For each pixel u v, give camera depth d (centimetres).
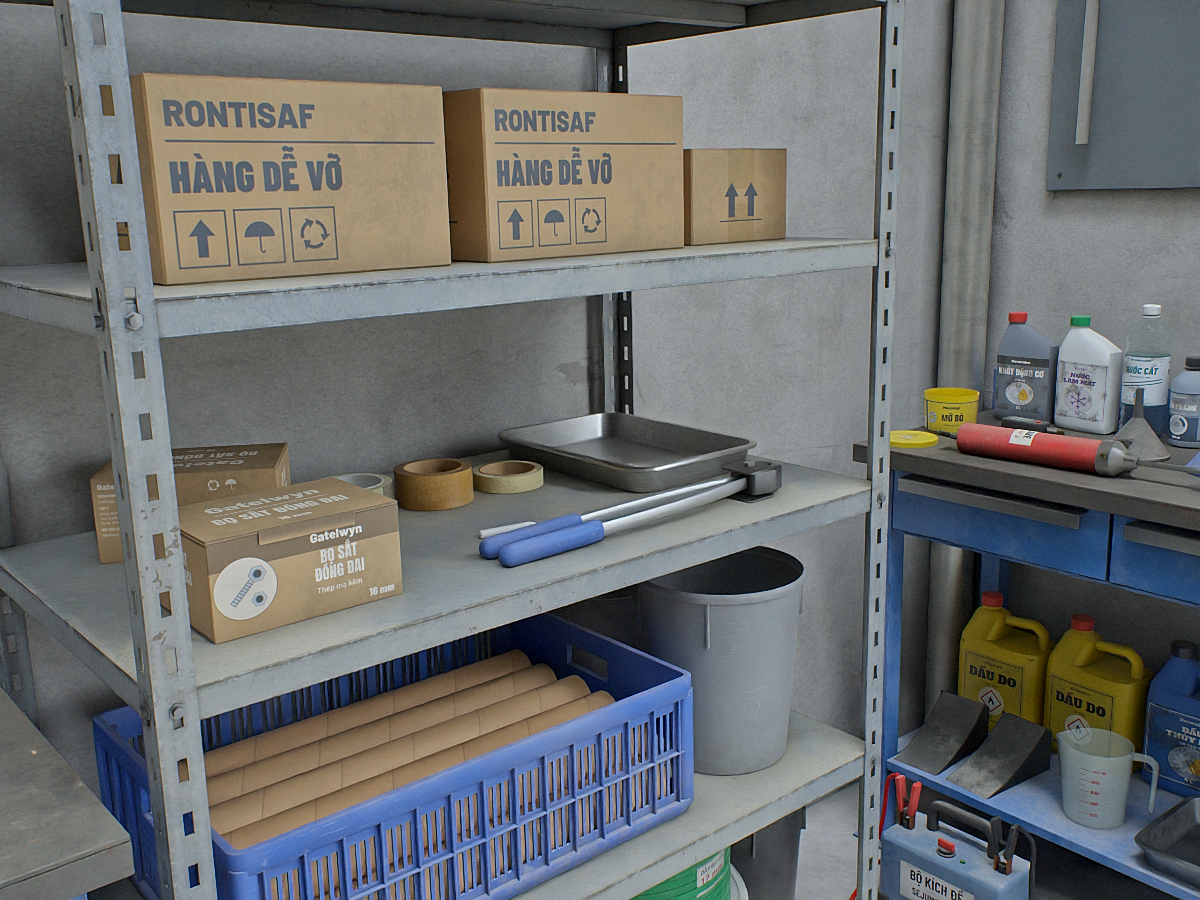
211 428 158.8
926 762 238.9
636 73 196.7
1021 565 265.1
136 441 94.0
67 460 147.6
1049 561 205.4
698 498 146.8
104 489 132.5
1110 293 239.6
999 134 252.5
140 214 91.5
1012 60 247.7
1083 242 242.2
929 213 255.3
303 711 174.7
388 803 121.4
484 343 185.3
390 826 122.9
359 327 170.7
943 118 253.2
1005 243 255.4
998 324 259.8
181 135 103.4
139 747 159.4
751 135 216.5
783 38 217.9
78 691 153.0
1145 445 210.7
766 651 157.9
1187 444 219.6
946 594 269.0
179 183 103.9
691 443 180.4
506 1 140.0
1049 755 235.9
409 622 114.0
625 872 140.2
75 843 95.8
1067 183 240.7
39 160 140.4
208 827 103.3
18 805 101.9
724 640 155.9
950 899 209.7
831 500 153.7
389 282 106.7
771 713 161.6
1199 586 186.3
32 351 143.1
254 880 112.9
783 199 158.9
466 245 128.2
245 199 107.9
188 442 157.1
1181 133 222.5
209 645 109.6
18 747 112.5
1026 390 242.5
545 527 136.1
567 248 132.5
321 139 111.8
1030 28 243.7
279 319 100.4
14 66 137.2
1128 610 247.6
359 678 164.9
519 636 177.3
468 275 112.0
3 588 135.5
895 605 235.6
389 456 177.3
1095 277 241.4
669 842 146.2
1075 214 242.5
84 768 155.1
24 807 101.6
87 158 88.8
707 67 206.8
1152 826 207.9
